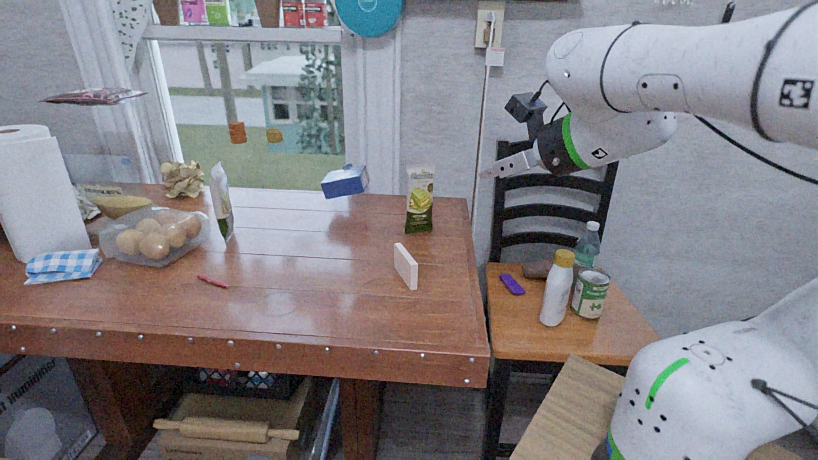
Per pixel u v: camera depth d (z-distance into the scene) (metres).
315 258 0.968
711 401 0.438
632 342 1.005
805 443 1.447
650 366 0.482
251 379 1.268
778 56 0.331
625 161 1.294
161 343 0.738
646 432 0.488
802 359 0.483
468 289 0.865
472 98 1.250
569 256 0.986
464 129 1.291
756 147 1.245
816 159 1.246
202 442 1.193
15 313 0.771
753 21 0.371
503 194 1.269
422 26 1.177
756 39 0.352
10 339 0.764
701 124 1.230
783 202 1.309
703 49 0.399
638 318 1.088
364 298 0.830
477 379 0.715
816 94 0.308
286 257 0.970
